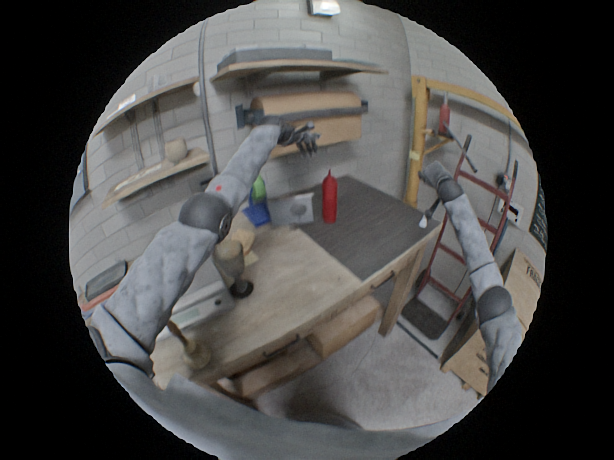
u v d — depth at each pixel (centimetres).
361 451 8.7
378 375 116.5
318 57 56.2
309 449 8.1
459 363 93.2
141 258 24.0
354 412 98.1
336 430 12.3
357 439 11.1
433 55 88.4
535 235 75.8
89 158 43.1
